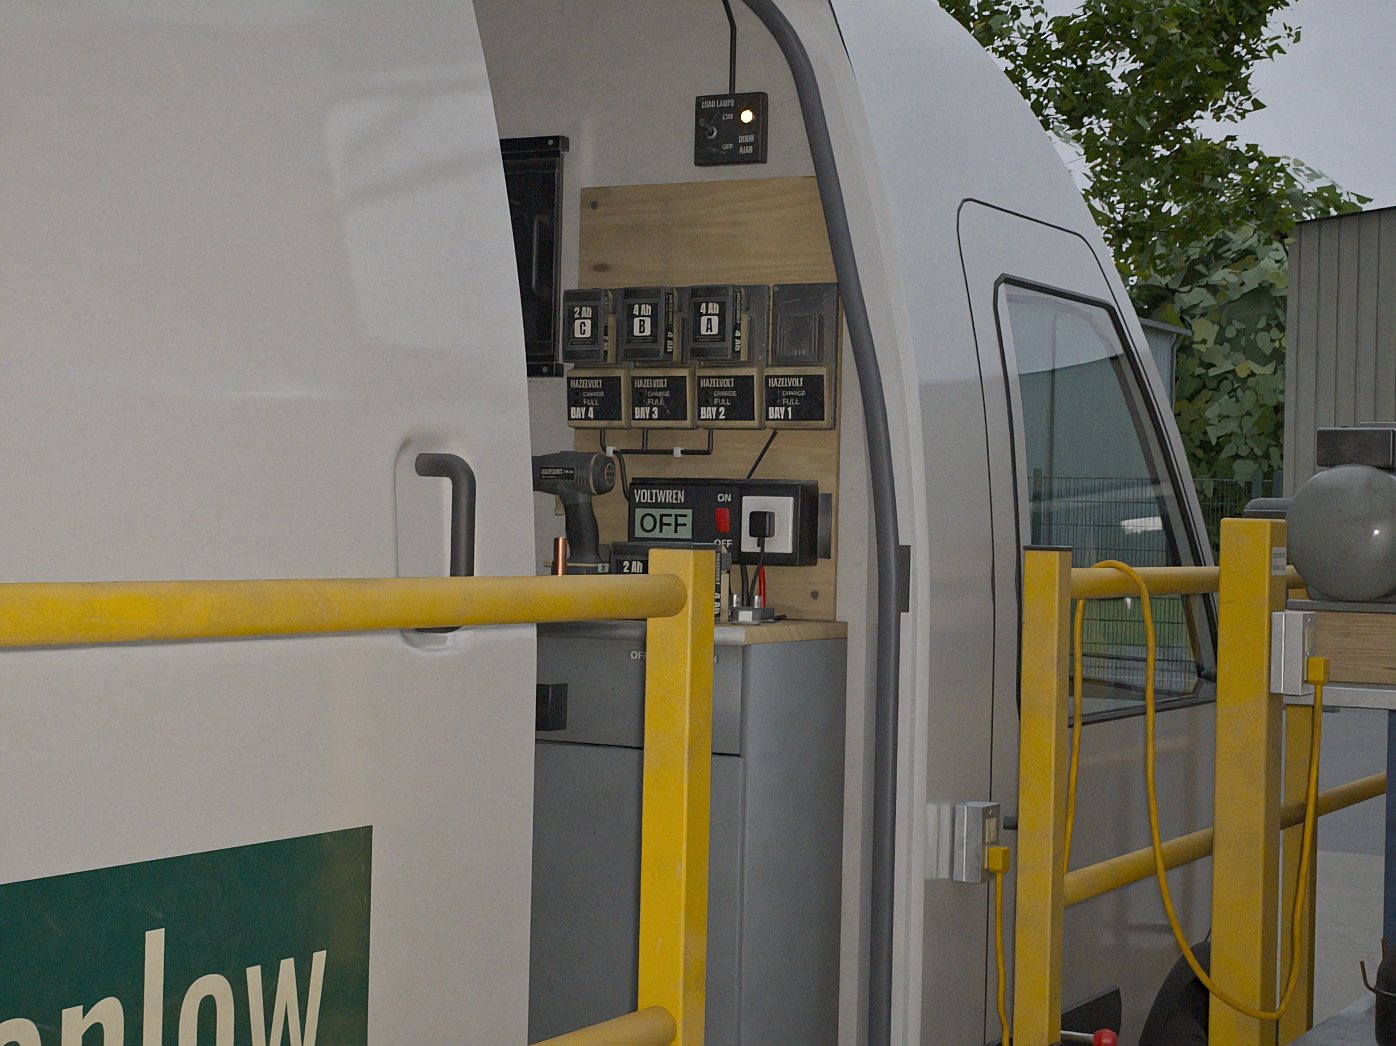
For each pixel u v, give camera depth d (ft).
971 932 12.603
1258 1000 11.576
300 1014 7.234
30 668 6.253
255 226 7.205
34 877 6.276
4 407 6.215
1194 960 11.408
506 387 8.247
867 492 12.330
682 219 12.844
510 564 8.201
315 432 7.321
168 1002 6.725
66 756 6.368
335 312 7.458
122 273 6.673
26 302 6.343
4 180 6.326
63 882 6.362
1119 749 14.540
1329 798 14.829
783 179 12.566
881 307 12.125
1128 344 15.034
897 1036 12.024
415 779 7.725
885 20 12.975
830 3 12.621
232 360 7.046
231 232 7.104
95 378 6.525
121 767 6.550
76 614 5.408
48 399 6.353
